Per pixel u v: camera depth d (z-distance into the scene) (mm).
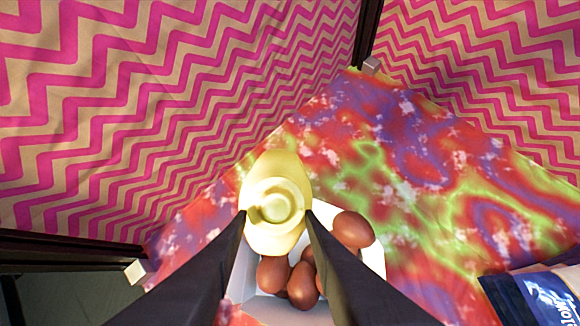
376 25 588
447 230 490
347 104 654
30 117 245
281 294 423
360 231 364
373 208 524
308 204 173
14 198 283
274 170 174
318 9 457
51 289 1197
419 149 575
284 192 141
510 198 506
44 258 323
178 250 522
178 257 516
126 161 365
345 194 544
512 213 493
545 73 412
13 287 1218
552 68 400
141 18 260
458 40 481
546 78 415
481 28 437
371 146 591
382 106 640
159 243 533
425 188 533
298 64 525
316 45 528
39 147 268
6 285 1226
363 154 583
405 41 570
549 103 437
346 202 535
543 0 353
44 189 302
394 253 481
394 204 523
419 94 646
